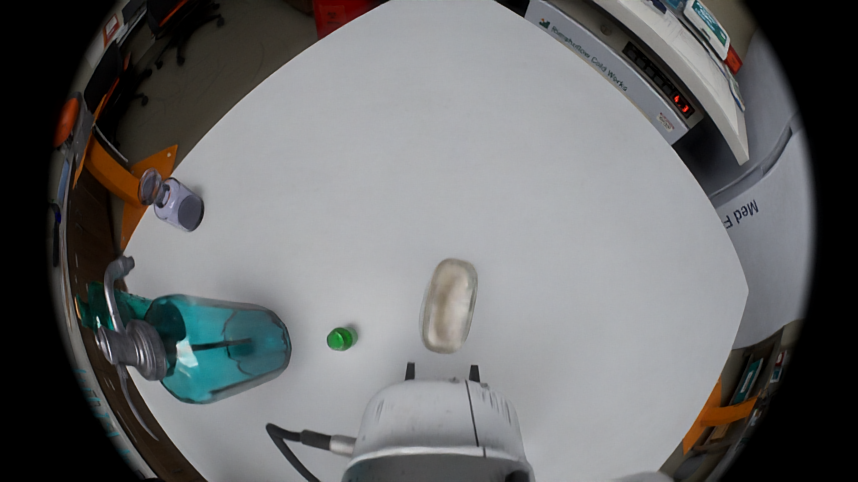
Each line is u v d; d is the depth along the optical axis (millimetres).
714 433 641
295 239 315
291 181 332
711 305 322
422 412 113
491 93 378
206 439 235
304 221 321
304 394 274
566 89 391
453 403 118
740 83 408
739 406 394
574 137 370
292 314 295
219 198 321
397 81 374
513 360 297
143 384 234
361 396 278
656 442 262
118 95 939
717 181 483
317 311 298
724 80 357
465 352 297
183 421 235
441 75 381
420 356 293
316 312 298
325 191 331
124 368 68
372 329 298
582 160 362
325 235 319
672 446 254
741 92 405
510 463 80
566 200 345
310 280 306
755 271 361
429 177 342
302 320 294
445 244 324
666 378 292
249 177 330
